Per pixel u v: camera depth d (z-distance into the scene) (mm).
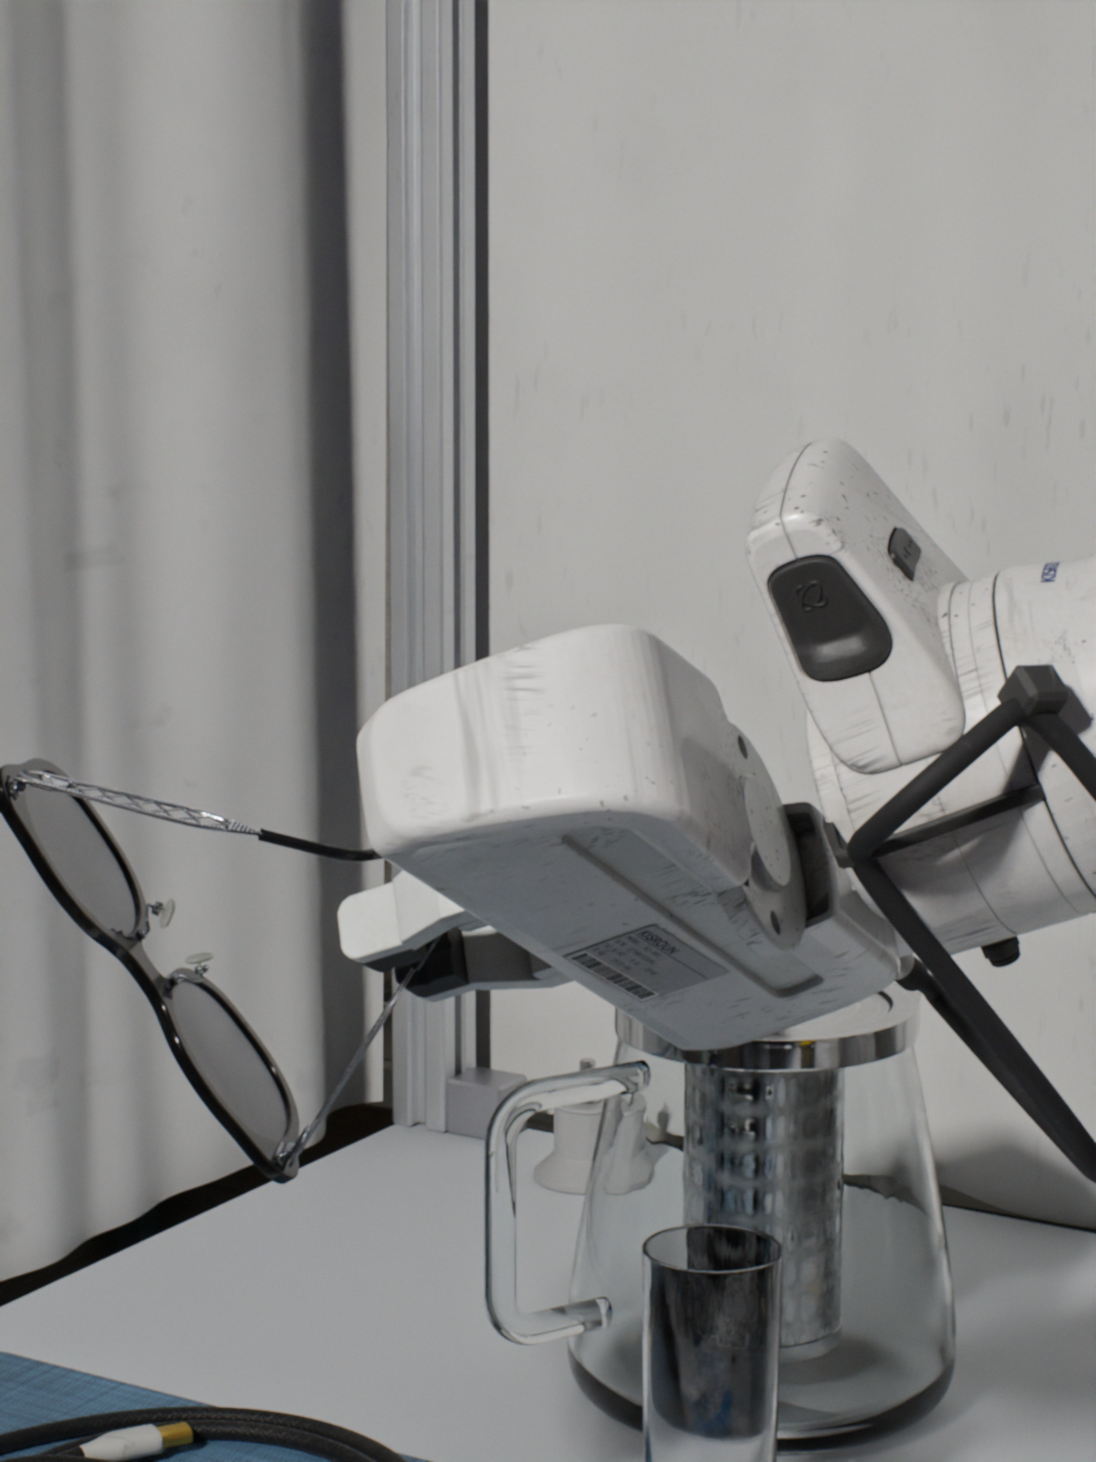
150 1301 1163
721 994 801
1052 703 667
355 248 1354
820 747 715
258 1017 1324
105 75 1191
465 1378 1086
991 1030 708
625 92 1312
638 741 673
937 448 1258
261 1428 1020
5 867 1160
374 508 1379
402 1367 1096
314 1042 1357
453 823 674
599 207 1328
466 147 1321
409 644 1351
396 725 689
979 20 1219
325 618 1372
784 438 1275
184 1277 1190
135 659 1239
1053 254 1204
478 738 679
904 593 696
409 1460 1008
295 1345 1118
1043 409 1216
